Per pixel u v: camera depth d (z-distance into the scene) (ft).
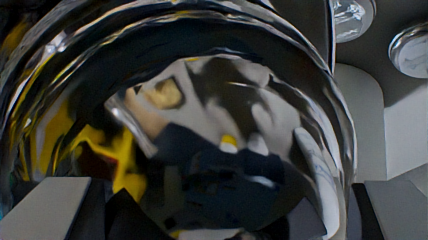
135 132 0.346
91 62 0.375
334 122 0.431
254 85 0.373
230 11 0.411
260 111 0.350
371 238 0.284
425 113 1.550
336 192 0.353
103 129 0.362
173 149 0.329
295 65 0.411
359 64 1.454
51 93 0.375
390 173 1.748
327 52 0.794
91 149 0.361
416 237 0.279
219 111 0.343
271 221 0.317
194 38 0.386
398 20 1.345
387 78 1.476
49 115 0.376
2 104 0.436
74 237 0.285
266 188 0.319
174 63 0.379
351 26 1.313
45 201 0.309
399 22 1.348
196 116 0.341
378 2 1.316
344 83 1.411
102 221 0.329
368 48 1.414
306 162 0.341
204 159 0.322
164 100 0.355
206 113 0.342
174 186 0.319
